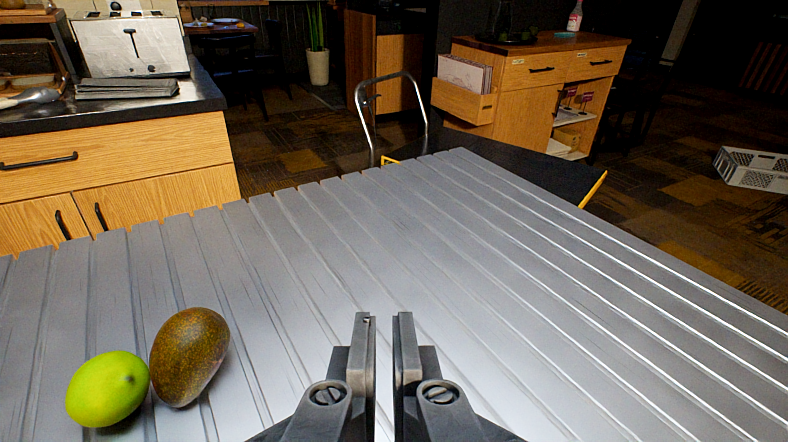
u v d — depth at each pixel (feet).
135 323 1.619
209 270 1.947
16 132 3.264
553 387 1.400
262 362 1.459
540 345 1.556
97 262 1.918
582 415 1.314
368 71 11.260
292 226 2.221
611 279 1.906
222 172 4.342
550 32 8.672
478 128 7.826
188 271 1.878
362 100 5.011
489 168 2.930
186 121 3.911
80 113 3.416
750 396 1.388
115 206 3.975
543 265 1.979
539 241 2.154
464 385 1.442
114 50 4.126
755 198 8.614
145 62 4.308
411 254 2.030
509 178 2.797
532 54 7.001
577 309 1.727
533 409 1.328
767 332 1.640
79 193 3.762
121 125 3.657
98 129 3.585
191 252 2.001
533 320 1.666
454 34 7.849
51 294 1.783
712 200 8.492
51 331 1.557
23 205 3.589
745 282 6.238
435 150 5.118
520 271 1.962
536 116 7.868
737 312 1.734
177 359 1.233
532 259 2.018
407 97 11.992
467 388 1.432
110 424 1.190
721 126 12.689
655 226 7.562
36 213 3.670
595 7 9.379
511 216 2.369
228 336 1.382
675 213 7.992
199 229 2.243
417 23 10.960
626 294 1.814
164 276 1.844
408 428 0.323
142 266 1.901
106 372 1.165
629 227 7.511
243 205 2.401
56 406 1.297
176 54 4.411
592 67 7.970
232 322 1.669
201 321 1.306
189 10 12.543
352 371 0.336
